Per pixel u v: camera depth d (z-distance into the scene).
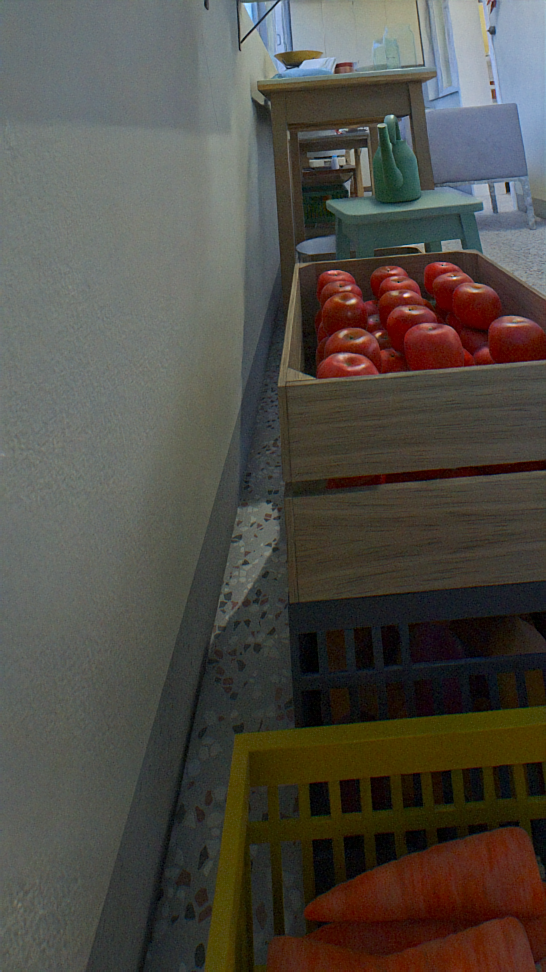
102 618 0.350
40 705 0.274
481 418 0.460
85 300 0.361
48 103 0.331
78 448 0.335
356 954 0.314
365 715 0.470
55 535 0.301
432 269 0.861
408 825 0.363
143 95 0.521
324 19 6.154
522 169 2.926
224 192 0.938
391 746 0.365
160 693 0.445
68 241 0.343
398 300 0.713
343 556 0.439
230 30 1.172
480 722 0.371
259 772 0.363
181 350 0.587
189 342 0.624
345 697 0.492
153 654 0.436
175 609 0.500
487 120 2.982
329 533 0.443
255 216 1.373
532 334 0.570
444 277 0.799
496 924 0.299
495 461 0.453
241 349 0.992
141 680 0.407
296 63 2.047
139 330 0.460
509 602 0.434
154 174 0.538
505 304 0.782
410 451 0.455
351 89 1.577
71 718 0.303
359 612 0.433
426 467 0.452
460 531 0.442
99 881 0.320
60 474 0.311
